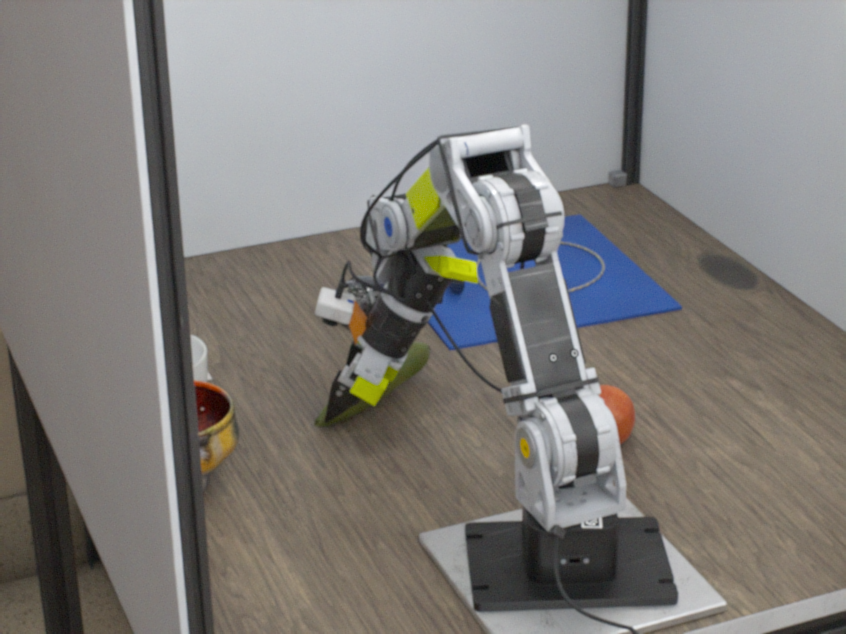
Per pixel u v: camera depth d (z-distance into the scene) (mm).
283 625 1536
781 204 2094
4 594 2838
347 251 2235
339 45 2184
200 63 2124
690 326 2035
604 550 1537
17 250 1785
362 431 1832
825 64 1956
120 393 1368
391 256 1757
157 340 1204
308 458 1786
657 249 2227
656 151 2360
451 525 1673
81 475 1653
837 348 1982
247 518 1688
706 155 2238
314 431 1834
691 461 1770
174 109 2136
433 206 1627
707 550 1630
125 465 1408
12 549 2844
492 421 1847
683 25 2232
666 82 2299
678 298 2101
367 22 2186
